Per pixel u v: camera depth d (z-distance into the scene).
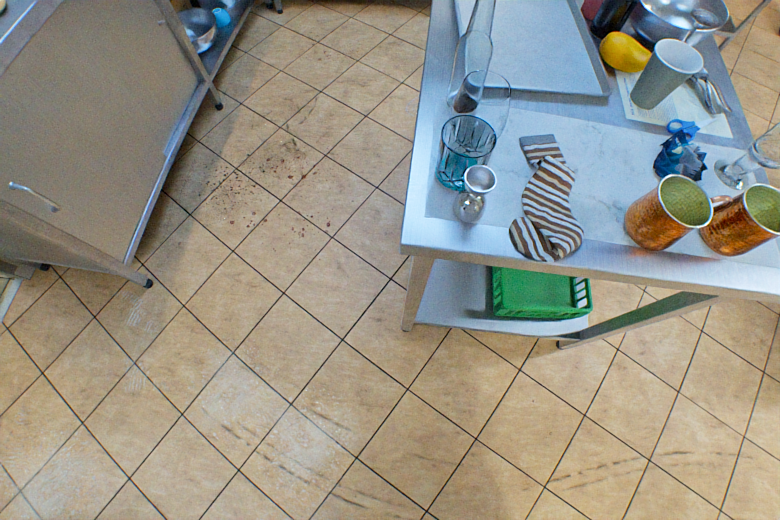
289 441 1.224
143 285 1.371
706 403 1.262
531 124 0.629
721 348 1.339
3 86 0.760
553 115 0.639
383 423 1.254
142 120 1.258
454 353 1.342
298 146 1.681
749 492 1.148
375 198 1.578
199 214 1.550
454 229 0.551
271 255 1.480
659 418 1.245
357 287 1.433
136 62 1.170
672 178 0.484
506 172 0.589
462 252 0.539
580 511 1.138
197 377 1.298
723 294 0.544
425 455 1.212
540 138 0.607
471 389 1.295
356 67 1.880
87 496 1.135
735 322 1.379
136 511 1.123
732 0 2.229
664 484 1.162
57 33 0.861
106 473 1.164
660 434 1.226
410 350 1.346
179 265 1.462
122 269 1.237
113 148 1.119
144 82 1.228
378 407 1.272
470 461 1.204
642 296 1.425
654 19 0.650
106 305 1.395
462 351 1.345
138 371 1.300
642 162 0.604
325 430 1.241
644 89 0.619
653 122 0.641
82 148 0.997
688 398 1.272
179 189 1.599
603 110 0.649
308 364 1.325
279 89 1.822
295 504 1.148
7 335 1.341
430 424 1.251
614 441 1.219
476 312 1.201
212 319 1.381
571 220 0.541
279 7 2.029
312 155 1.662
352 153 1.665
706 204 0.470
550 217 0.543
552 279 1.231
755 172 0.604
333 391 1.290
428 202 0.567
